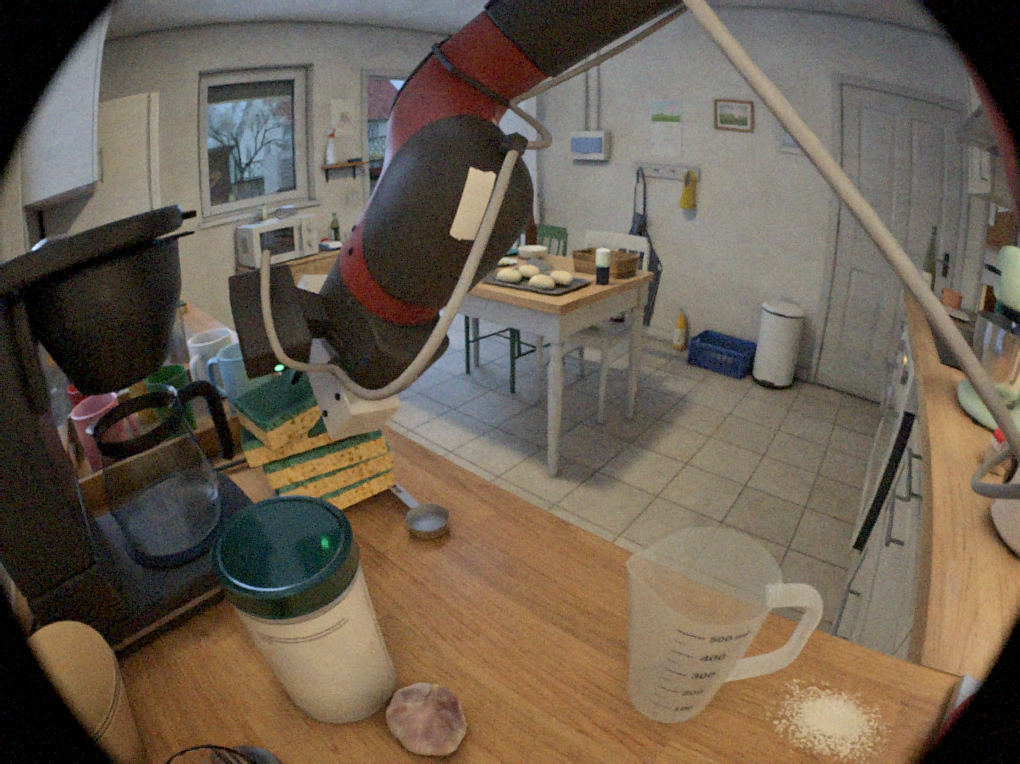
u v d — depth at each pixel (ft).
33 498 0.703
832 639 1.082
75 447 1.813
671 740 0.899
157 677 0.922
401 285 0.957
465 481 1.900
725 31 0.323
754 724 0.894
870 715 0.805
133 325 0.951
